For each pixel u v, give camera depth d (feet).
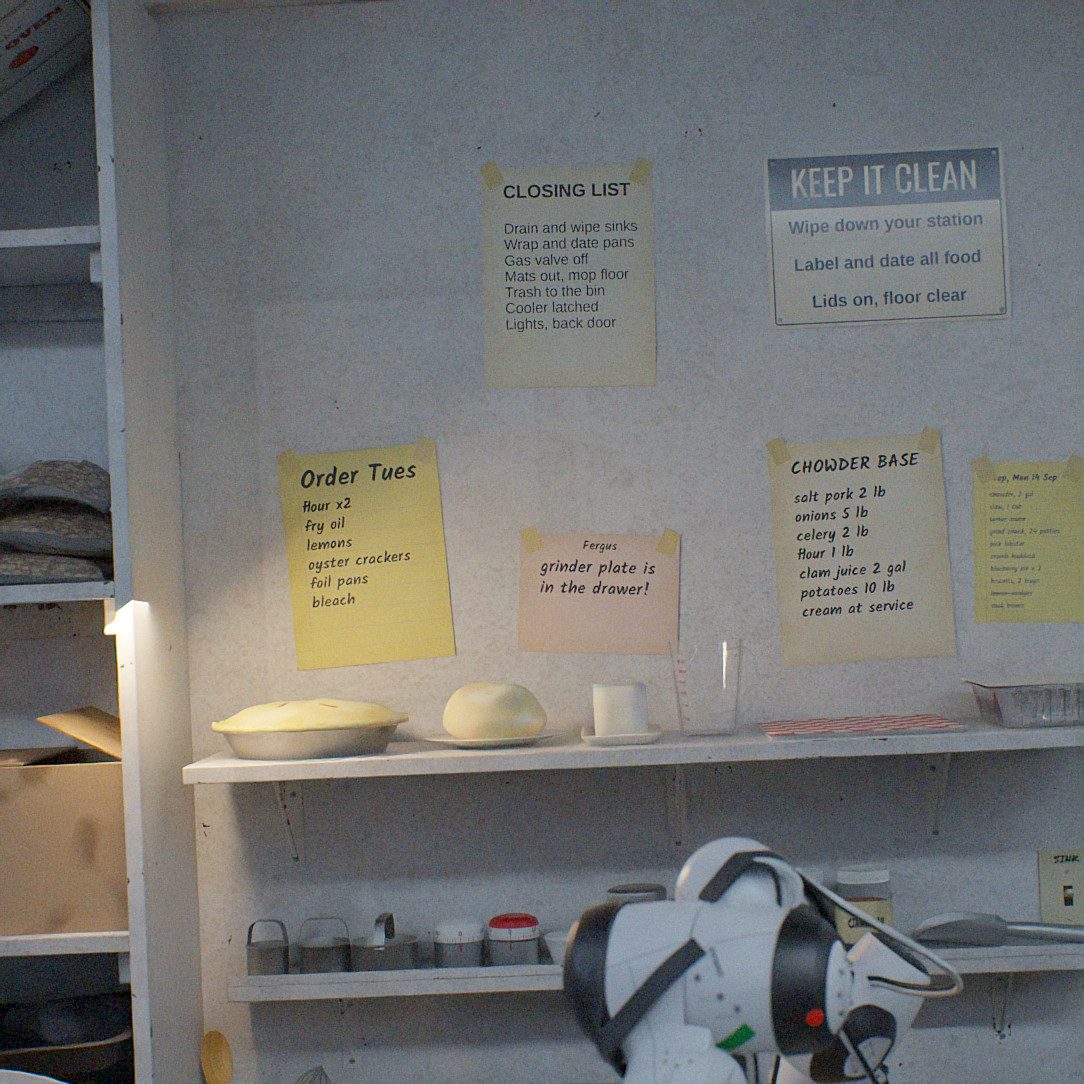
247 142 9.102
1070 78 8.996
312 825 9.041
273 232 9.091
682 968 5.267
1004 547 8.964
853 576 8.982
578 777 9.009
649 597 9.007
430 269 9.067
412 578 9.041
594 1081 8.983
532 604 9.023
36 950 8.046
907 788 8.964
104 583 8.063
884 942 6.727
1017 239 8.991
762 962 5.240
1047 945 8.498
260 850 9.046
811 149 9.025
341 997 8.581
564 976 5.431
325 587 9.052
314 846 9.039
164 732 8.516
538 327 9.043
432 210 9.071
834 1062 6.443
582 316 9.038
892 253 8.999
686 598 9.008
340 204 9.084
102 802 8.124
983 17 9.012
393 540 9.046
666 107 9.048
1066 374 8.974
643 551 9.012
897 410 8.994
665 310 9.032
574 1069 8.987
